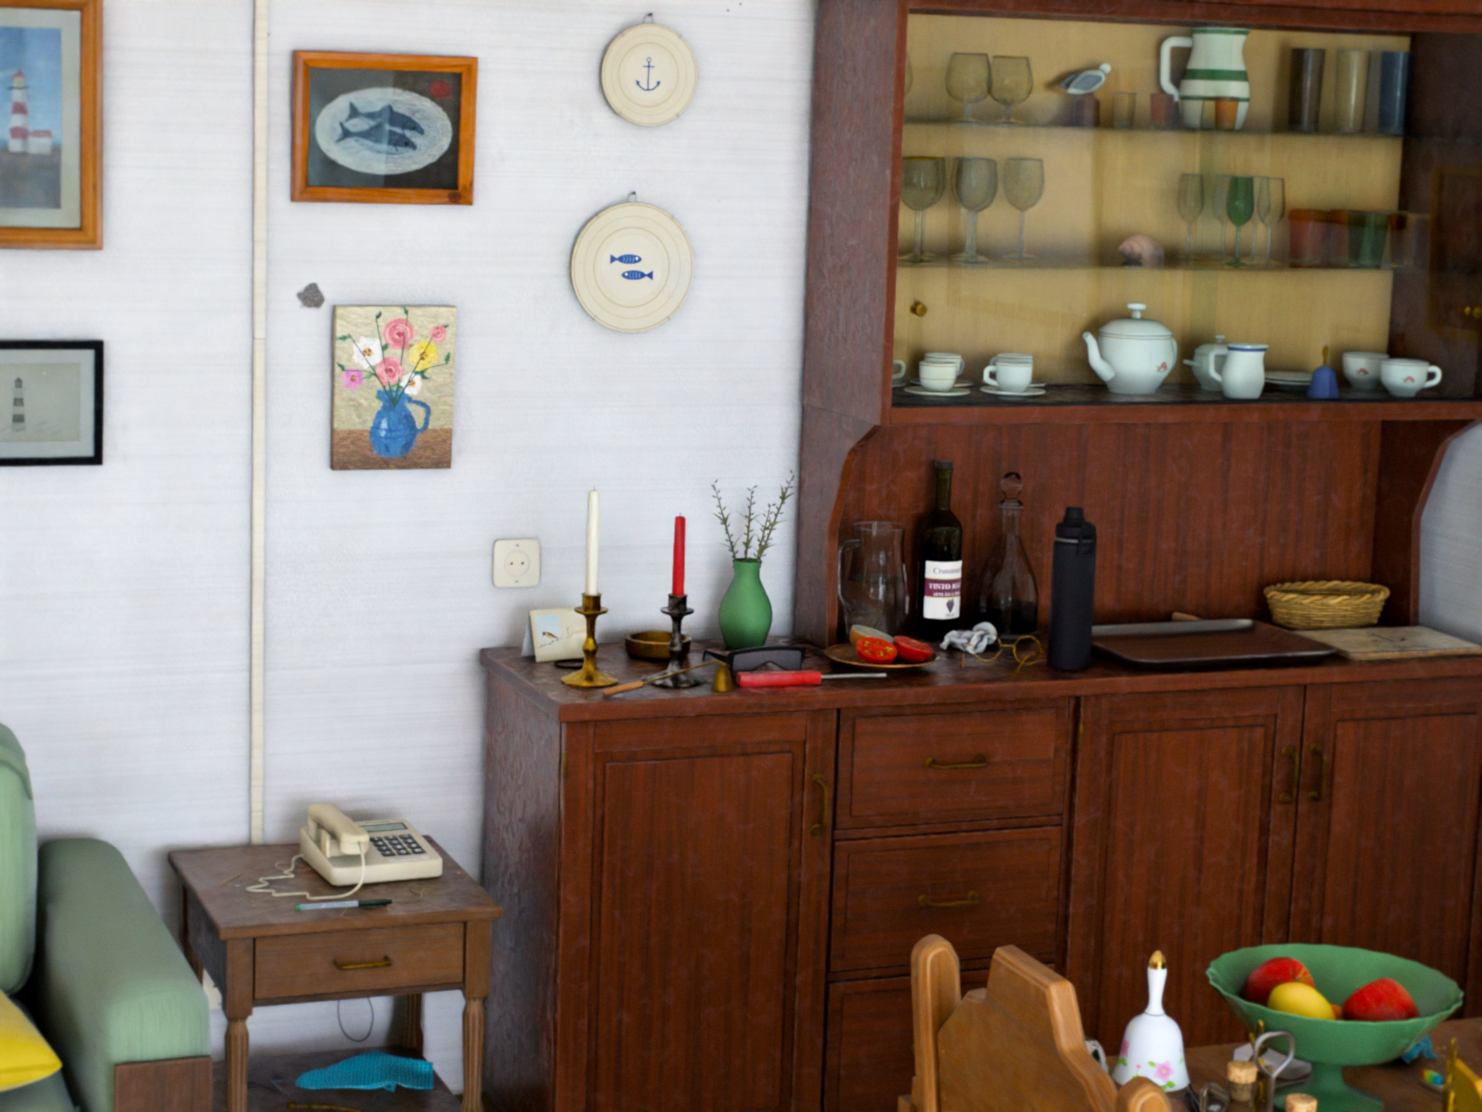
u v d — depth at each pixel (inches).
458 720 186.85
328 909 167.72
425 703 185.81
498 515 185.45
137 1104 146.56
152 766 179.88
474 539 185.13
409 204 179.78
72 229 171.83
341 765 184.44
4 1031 148.01
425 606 184.68
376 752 185.16
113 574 176.91
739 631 187.06
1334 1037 112.96
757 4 185.98
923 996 111.76
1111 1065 121.96
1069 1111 101.19
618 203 184.82
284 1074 179.39
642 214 184.91
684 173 186.12
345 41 176.54
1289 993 115.23
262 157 175.42
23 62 169.13
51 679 176.61
